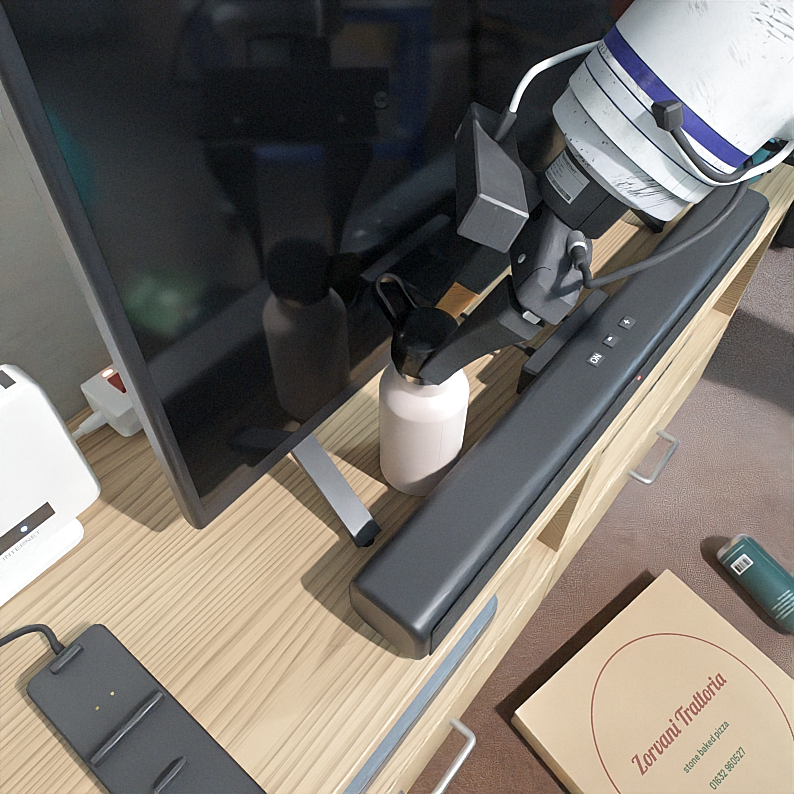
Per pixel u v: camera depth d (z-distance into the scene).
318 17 0.347
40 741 0.465
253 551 0.557
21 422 0.470
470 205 0.354
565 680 0.944
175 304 0.368
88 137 0.282
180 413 0.417
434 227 0.552
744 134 0.334
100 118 0.282
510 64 0.519
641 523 1.152
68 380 0.746
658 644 0.978
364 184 0.448
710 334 1.078
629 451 0.932
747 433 1.275
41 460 0.501
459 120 0.501
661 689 0.938
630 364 0.612
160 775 0.433
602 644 0.977
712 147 0.337
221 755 0.441
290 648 0.507
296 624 0.519
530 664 1.001
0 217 0.599
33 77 0.254
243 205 0.371
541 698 0.929
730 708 0.923
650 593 1.026
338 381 0.553
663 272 0.690
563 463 0.551
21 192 0.602
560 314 0.388
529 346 0.708
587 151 0.356
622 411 0.654
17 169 0.590
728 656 0.968
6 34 0.240
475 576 0.490
